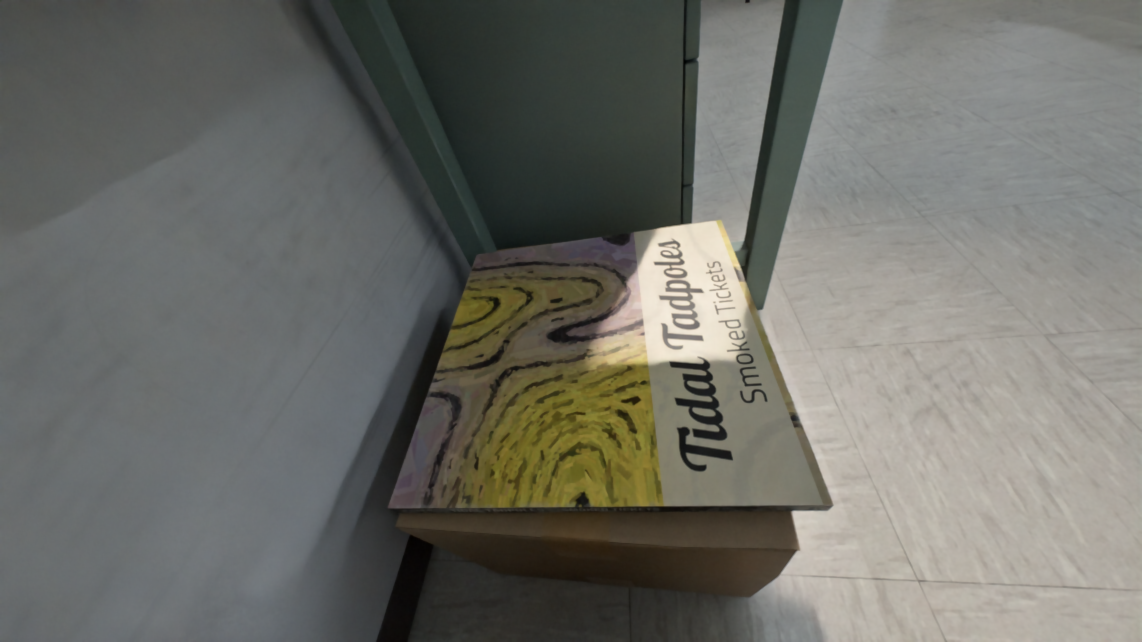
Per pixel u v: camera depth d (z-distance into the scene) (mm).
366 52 388
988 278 606
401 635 430
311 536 334
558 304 406
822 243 735
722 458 264
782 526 244
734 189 920
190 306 260
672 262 413
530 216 629
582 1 414
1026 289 579
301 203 354
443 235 609
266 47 333
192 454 254
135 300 232
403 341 485
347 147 419
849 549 413
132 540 222
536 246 488
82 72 218
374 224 451
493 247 608
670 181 567
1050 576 367
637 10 417
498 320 408
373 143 462
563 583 446
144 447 230
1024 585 367
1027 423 458
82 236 213
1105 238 611
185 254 260
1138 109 809
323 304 369
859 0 1728
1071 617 347
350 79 432
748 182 927
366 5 358
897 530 415
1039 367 499
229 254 288
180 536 244
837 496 448
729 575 302
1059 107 872
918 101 1019
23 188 193
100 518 210
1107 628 338
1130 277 557
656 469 269
